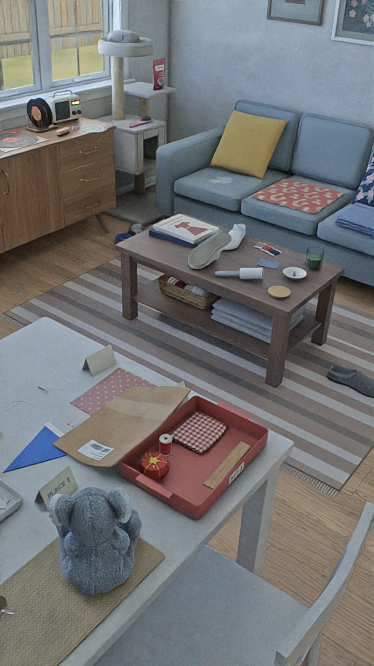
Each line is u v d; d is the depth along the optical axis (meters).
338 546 2.162
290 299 2.730
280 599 1.476
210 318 3.126
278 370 2.841
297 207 3.629
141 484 1.367
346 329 3.347
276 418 2.718
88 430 1.528
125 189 4.884
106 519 1.106
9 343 1.838
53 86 4.069
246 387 2.895
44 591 1.152
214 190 3.886
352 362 3.091
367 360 3.110
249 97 4.464
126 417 1.554
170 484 1.392
